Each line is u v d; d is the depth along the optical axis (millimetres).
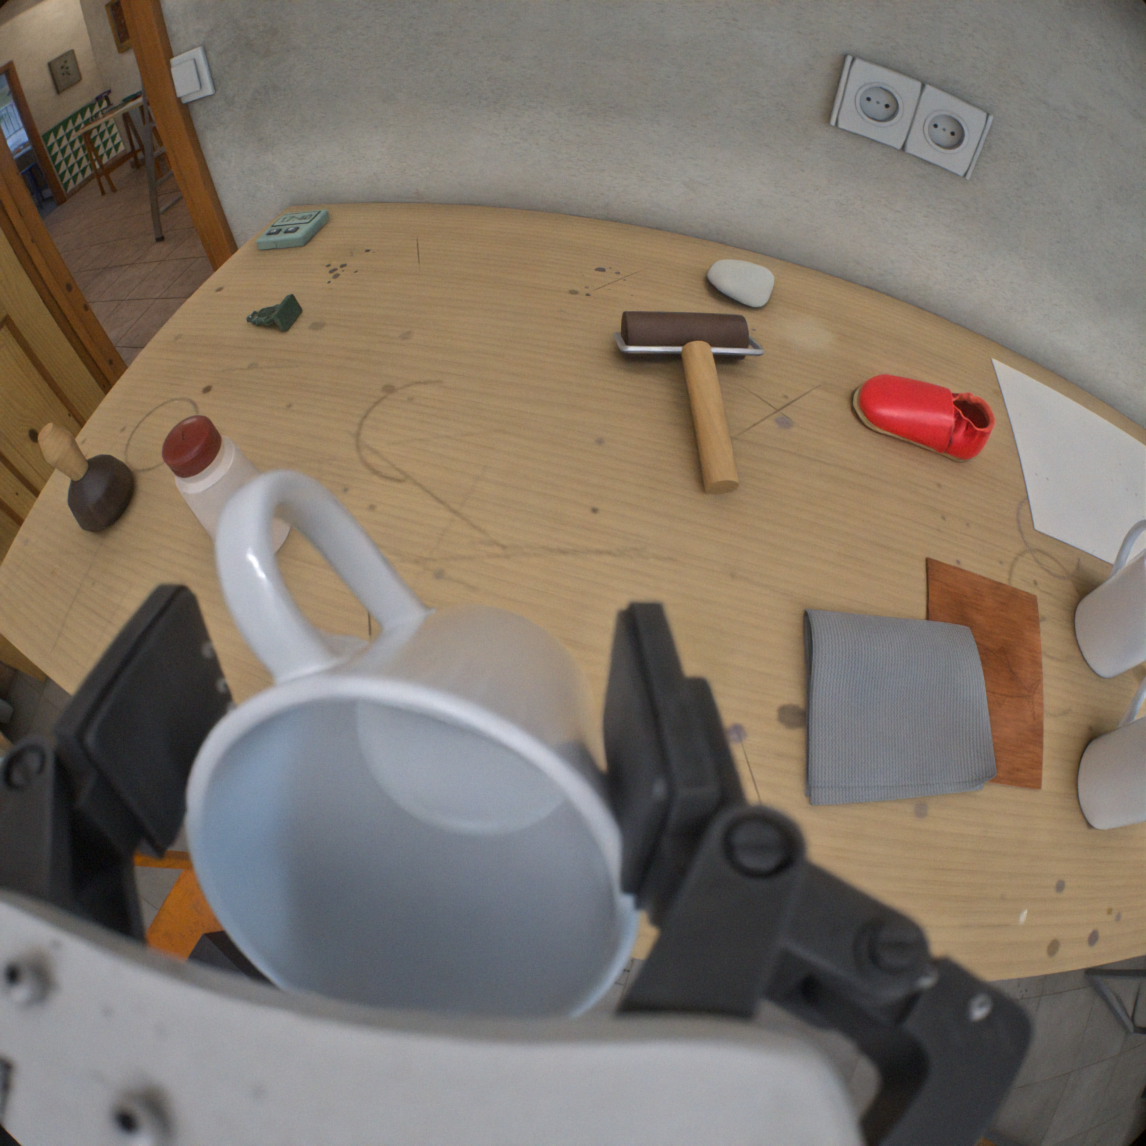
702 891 50
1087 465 429
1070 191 315
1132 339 401
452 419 419
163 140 501
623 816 78
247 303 505
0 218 637
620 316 480
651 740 67
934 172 384
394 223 570
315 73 434
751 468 403
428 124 496
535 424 417
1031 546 380
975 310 497
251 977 658
